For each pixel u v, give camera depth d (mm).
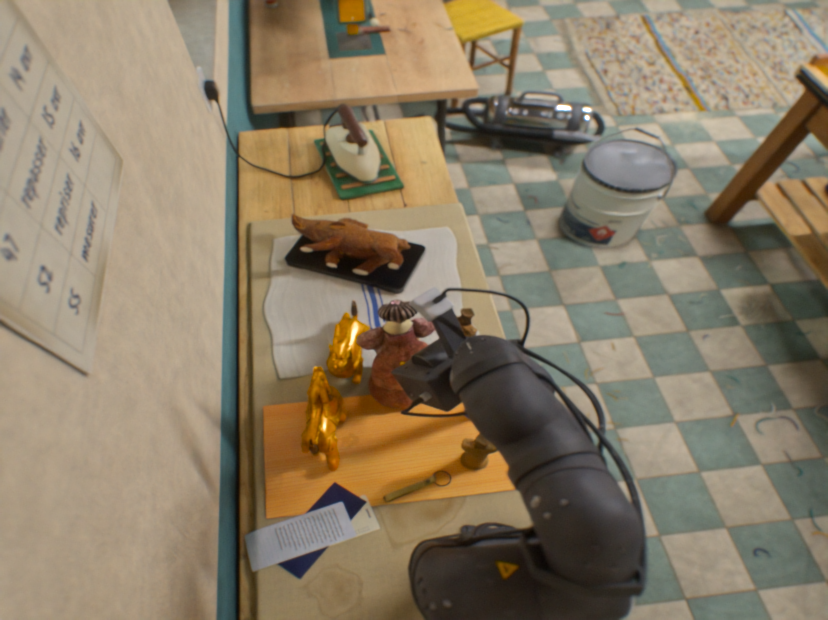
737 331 2101
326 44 2011
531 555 456
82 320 525
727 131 2775
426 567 487
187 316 856
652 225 2418
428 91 1786
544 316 2153
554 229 2413
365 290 1197
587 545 414
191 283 902
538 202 2508
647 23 3352
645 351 2058
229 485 942
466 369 562
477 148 2726
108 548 516
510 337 2100
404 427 1014
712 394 1954
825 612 1565
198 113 1136
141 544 584
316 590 865
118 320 612
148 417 653
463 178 2605
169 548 655
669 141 2738
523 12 3460
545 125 2532
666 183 2010
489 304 1172
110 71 701
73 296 515
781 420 1895
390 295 1189
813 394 1948
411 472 966
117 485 552
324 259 1219
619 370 2013
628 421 1901
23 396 427
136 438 612
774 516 1716
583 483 441
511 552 477
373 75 1842
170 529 667
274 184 1409
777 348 2057
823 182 2270
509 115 2532
